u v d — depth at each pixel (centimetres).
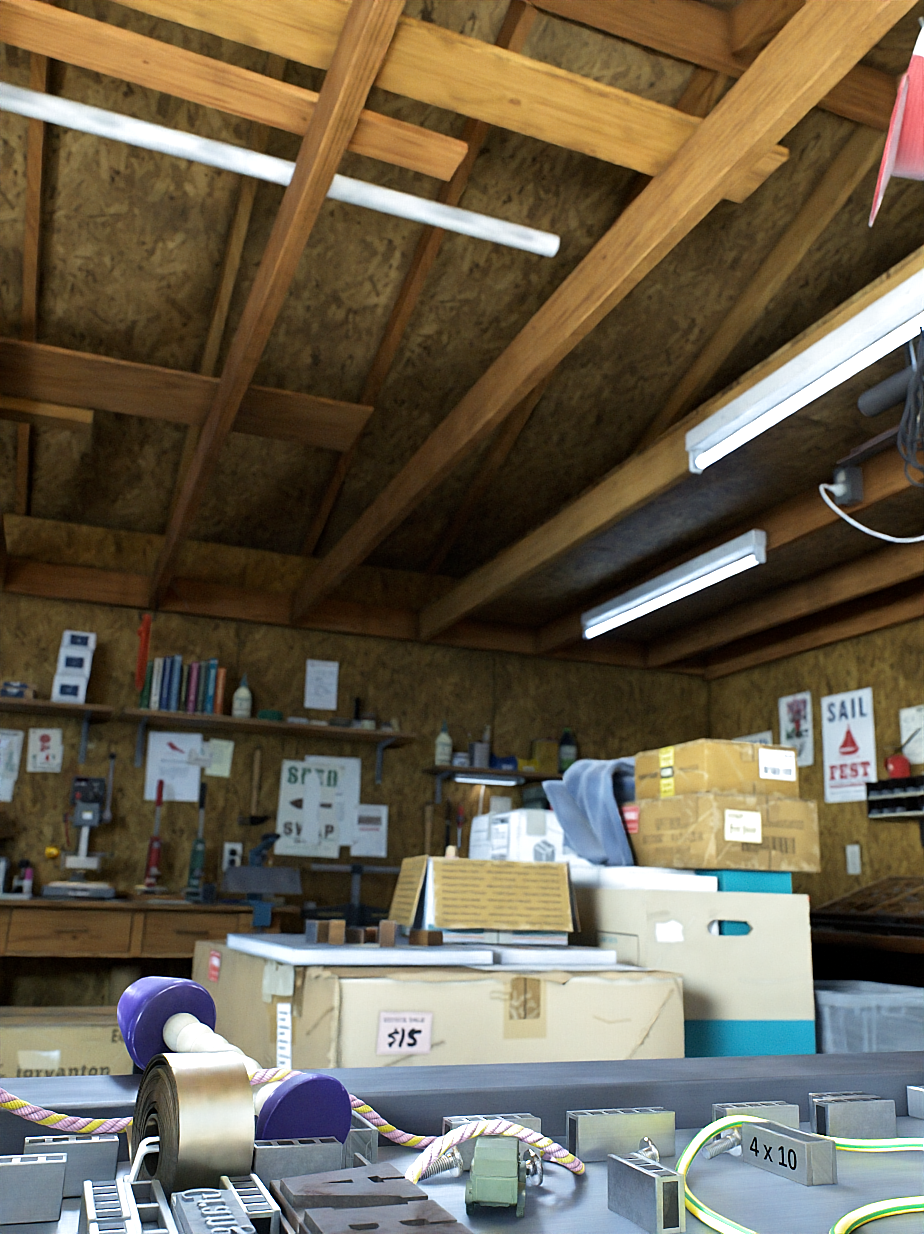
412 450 433.9
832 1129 51.2
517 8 284.2
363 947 146.0
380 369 384.0
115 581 439.0
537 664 508.2
